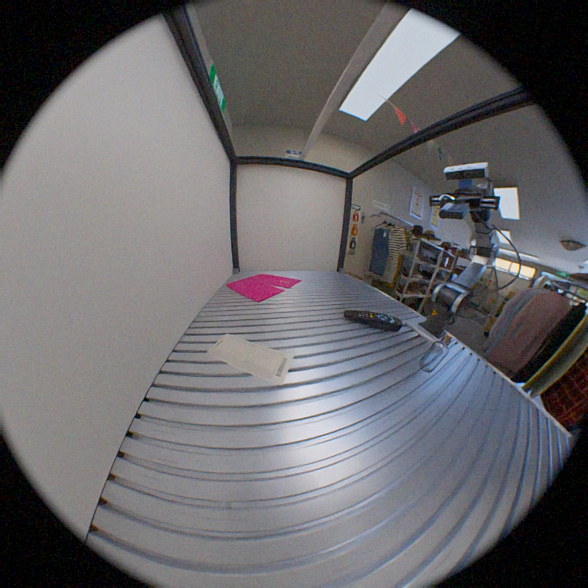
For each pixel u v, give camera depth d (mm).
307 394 182
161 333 200
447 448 61
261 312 409
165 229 200
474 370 152
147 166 101
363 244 1404
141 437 76
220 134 292
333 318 396
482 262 193
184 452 80
